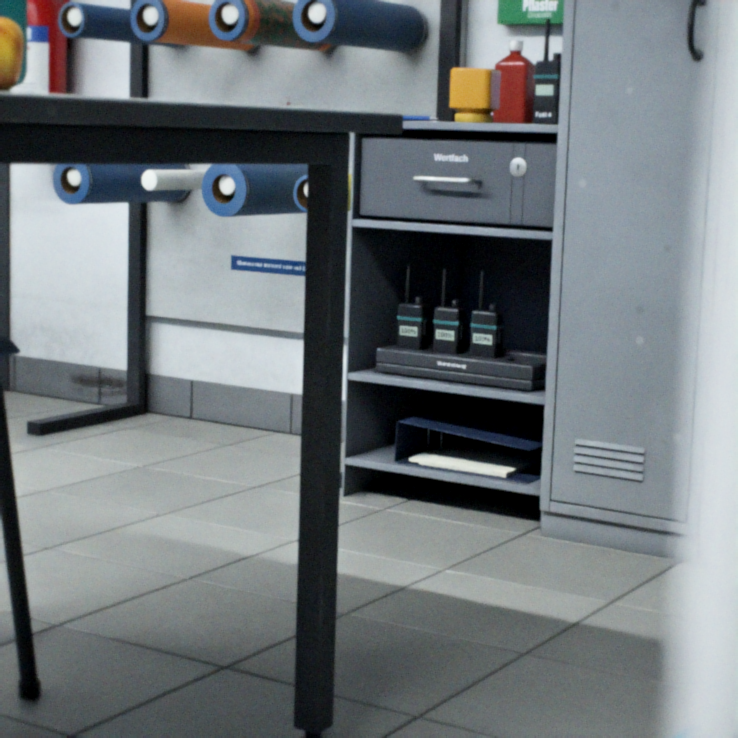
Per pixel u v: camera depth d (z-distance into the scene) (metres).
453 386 2.953
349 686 2.050
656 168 2.651
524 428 3.084
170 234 3.827
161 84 3.792
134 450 3.494
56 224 4.059
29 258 4.122
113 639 2.213
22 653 1.961
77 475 3.228
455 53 3.337
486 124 2.856
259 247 3.690
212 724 1.905
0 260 4.162
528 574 2.602
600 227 2.717
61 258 4.063
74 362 4.078
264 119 1.531
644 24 2.634
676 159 2.631
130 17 3.547
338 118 1.642
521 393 2.891
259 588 2.475
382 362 3.067
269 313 3.696
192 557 2.641
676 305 2.659
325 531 1.785
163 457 3.430
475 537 2.831
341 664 2.134
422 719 1.943
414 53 3.414
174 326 3.888
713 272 0.115
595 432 2.764
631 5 2.643
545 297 3.333
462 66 3.369
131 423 3.809
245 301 3.729
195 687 2.029
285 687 2.039
